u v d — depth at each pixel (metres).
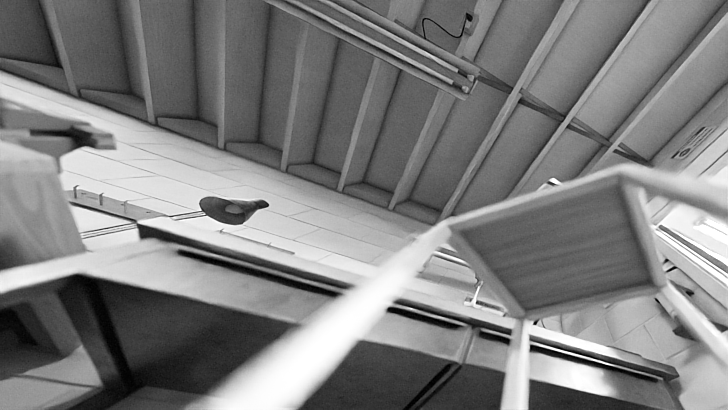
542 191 0.379
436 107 1.571
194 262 0.448
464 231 0.419
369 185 2.068
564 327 1.576
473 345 0.552
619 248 0.440
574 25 1.515
